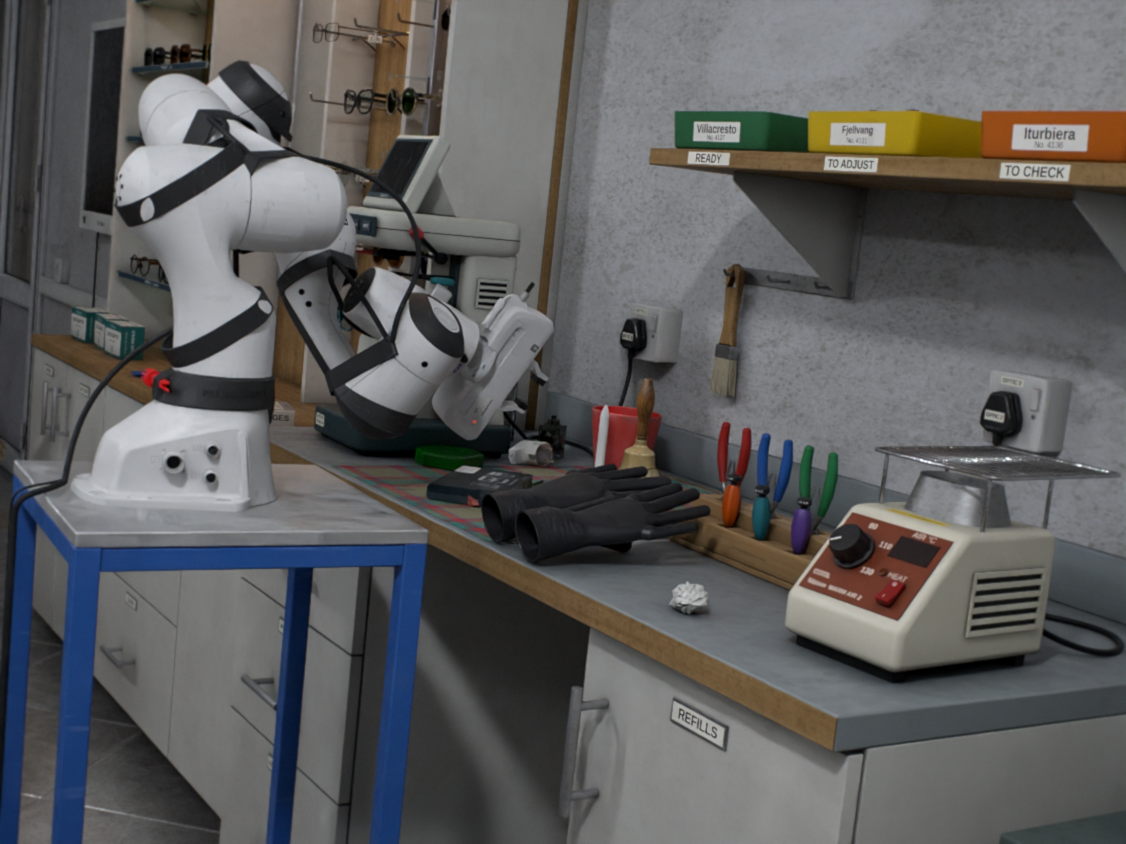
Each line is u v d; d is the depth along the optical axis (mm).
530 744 2284
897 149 1649
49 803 3055
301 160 1718
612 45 2586
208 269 1651
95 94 4990
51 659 3937
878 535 1438
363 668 2114
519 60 2599
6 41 6268
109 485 1650
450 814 2230
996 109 1876
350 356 1977
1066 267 1783
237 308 1670
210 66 3551
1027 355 1829
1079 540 1761
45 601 3975
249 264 3666
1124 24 1721
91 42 5018
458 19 2527
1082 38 1769
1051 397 1758
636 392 2511
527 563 1683
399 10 3184
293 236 1701
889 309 2025
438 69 2839
